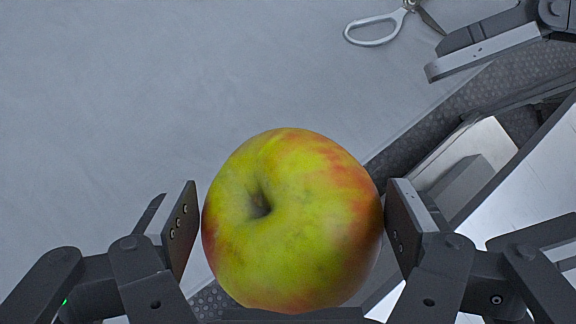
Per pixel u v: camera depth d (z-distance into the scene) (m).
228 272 0.126
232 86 0.510
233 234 0.129
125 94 0.494
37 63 0.486
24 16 0.490
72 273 0.089
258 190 0.138
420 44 0.545
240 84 0.512
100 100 0.490
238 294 0.127
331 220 0.120
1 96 0.476
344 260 0.121
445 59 0.118
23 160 0.471
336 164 0.129
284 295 0.120
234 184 0.141
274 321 0.077
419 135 1.382
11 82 0.479
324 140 0.139
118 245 0.098
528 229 0.135
